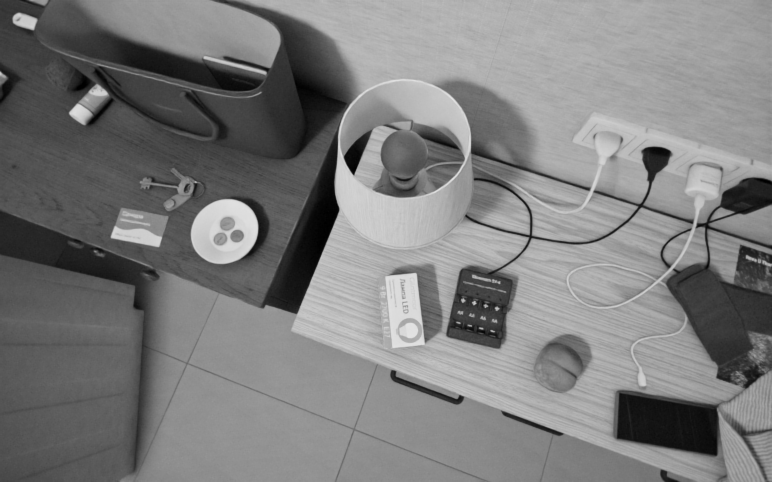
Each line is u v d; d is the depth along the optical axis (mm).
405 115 666
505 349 753
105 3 655
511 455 1438
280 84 621
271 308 1572
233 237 749
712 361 742
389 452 1447
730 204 658
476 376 743
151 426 1479
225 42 678
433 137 875
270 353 1533
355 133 652
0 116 827
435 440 1453
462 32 573
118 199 781
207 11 613
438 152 846
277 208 771
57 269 1182
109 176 792
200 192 781
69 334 1211
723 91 514
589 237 800
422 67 673
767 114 523
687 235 797
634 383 736
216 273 745
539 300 773
